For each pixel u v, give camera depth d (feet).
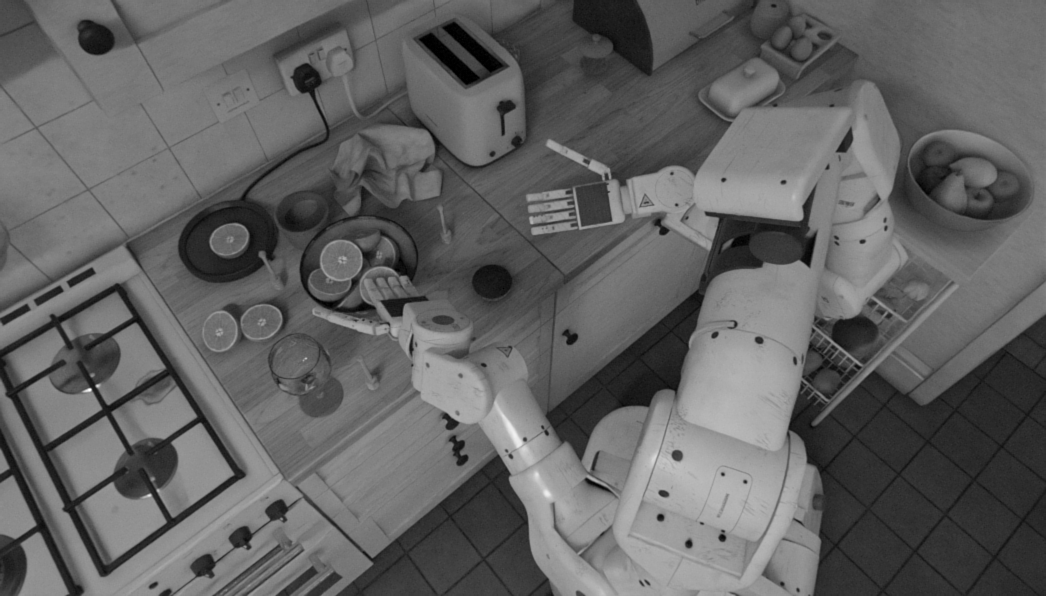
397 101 5.073
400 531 5.769
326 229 4.060
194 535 3.512
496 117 4.408
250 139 4.524
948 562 6.176
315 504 4.542
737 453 1.929
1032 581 6.090
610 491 2.904
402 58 4.948
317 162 4.762
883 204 2.843
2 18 3.152
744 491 1.900
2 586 3.386
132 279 4.346
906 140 5.119
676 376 7.144
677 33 5.143
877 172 2.597
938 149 4.670
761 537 1.941
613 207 4.045
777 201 1.827
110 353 4.059
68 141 3.728
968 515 6.392
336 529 4.694
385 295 3.583
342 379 3.904
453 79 4.295
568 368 5.890
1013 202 4.556
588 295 5.004
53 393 3.940
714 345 2.013
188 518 3.571
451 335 2.899
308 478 3.897
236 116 4.335
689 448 1.943
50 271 4.180
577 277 4.693
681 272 6.371
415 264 3.981
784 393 1.959
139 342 4.111
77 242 4.172
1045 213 4.911
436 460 5.176
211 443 3.783
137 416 3.866
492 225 4.474
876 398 7.016
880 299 5.355
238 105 4.284
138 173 4.140
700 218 3.917
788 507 1.871
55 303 4.088
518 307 4.150
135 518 3.572
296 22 2.938
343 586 5.677
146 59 2.613
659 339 7.381
